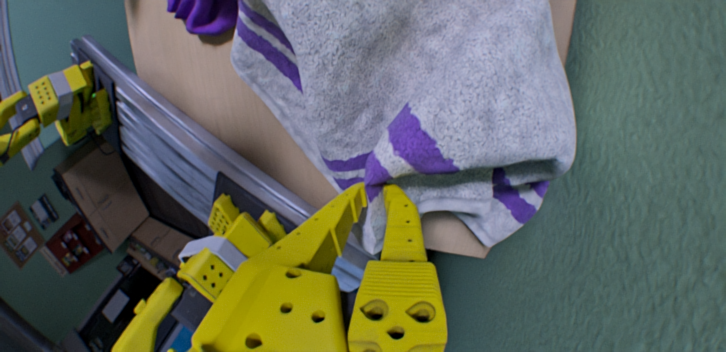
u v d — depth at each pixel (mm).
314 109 135
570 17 105
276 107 216
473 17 116
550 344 106
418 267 59
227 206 239
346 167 182
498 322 193
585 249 103
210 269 157
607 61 88
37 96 121
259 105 225
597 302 80
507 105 88
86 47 214
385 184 120
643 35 53
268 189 264
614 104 87
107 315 1943
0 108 78
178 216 2505
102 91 213
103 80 210
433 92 97
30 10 299
